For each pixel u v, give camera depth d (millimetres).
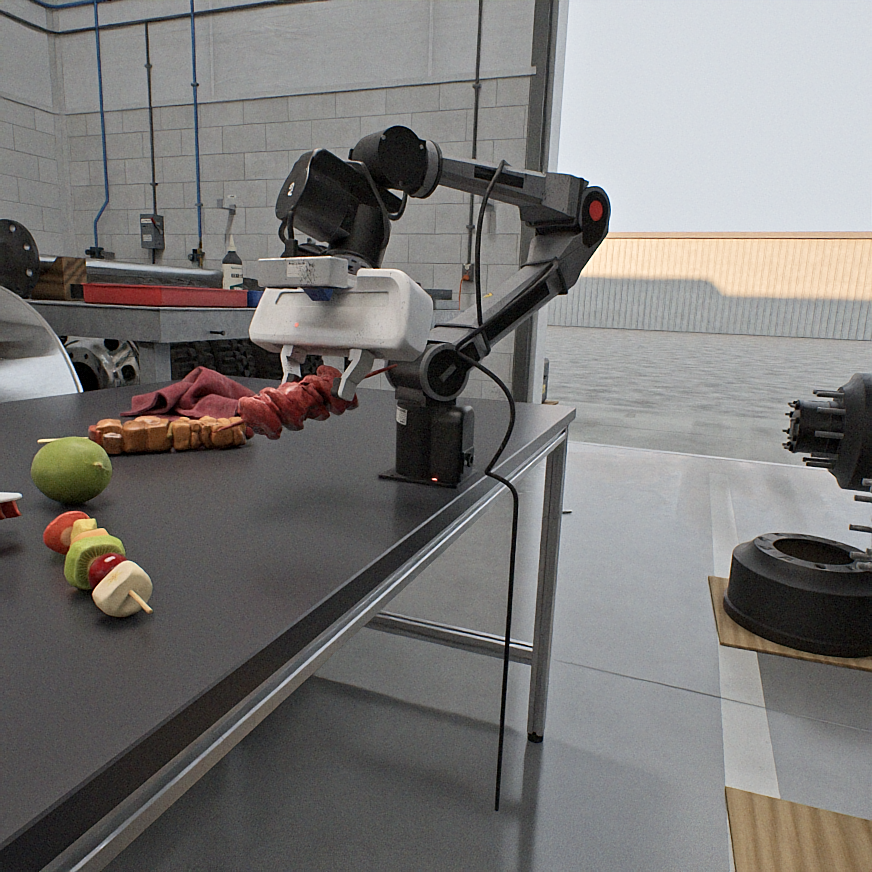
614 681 1717
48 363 1383
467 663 1776
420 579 2301
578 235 791
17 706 317
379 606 553
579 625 2012
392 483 730
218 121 5190
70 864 285
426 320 611
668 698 1651
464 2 4363
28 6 5387
